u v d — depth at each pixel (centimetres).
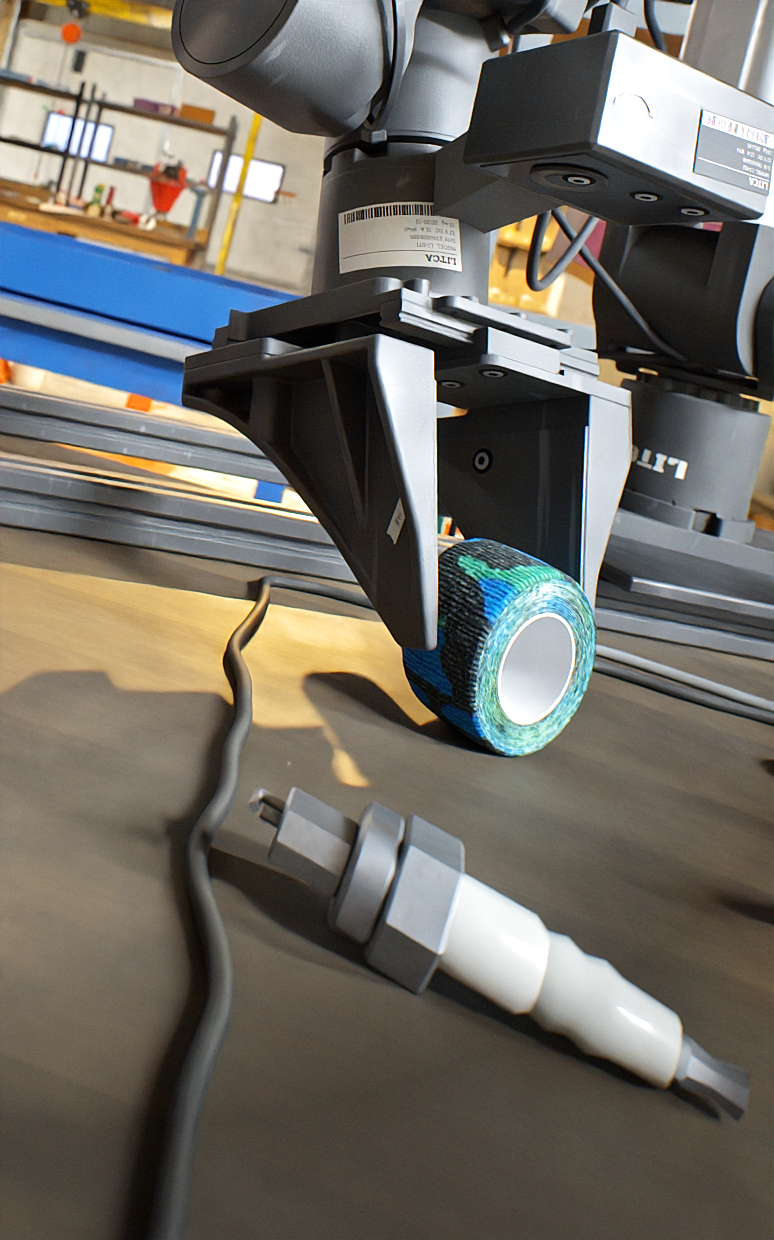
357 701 32.1
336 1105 17.1
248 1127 16.2
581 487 34.4
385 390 31.4
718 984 23.1
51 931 19.1
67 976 18.1
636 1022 19.3
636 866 27.0
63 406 55.0
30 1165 14.8
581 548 33.8
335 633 37.4
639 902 25.4
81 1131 15.4
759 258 51.3
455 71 38.9
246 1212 15.0
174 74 1033.2
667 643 47.6
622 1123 18.5
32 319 142.9
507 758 31.1
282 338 40.6
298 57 34.5
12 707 26.4
